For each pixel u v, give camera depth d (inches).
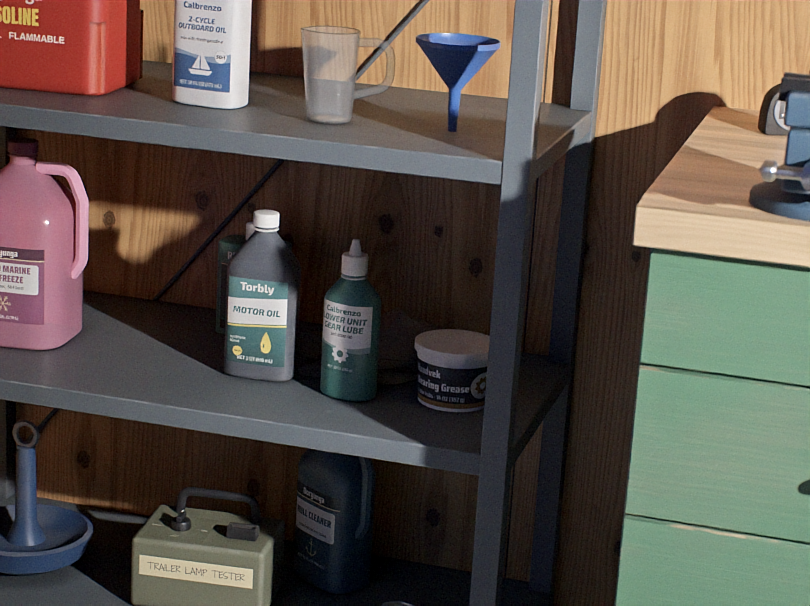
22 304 102.82
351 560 108.74
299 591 109.33
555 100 104.67
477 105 102.32
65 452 119.74
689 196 78.84
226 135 91.37
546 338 108.49
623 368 107.63
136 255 114.63
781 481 78.76
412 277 109.87
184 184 112.48
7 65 98.26
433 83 106.43
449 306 109.68
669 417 79.43
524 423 96.76
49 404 98.20
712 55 101.55
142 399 96.87
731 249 75.99
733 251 75.99
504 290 89.30
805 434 77.93
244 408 96.45
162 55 110.71
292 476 115.55
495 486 92.08
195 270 113.76
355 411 97.02
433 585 111.24
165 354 104.43
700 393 78.76
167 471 117.98
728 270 77.05
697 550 80.63
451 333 100.18
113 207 114.23
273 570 106.64
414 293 110.09
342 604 107.97
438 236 108.74
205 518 108.07
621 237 105.65
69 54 97.35
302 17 107.62
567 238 105.05
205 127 91.63
